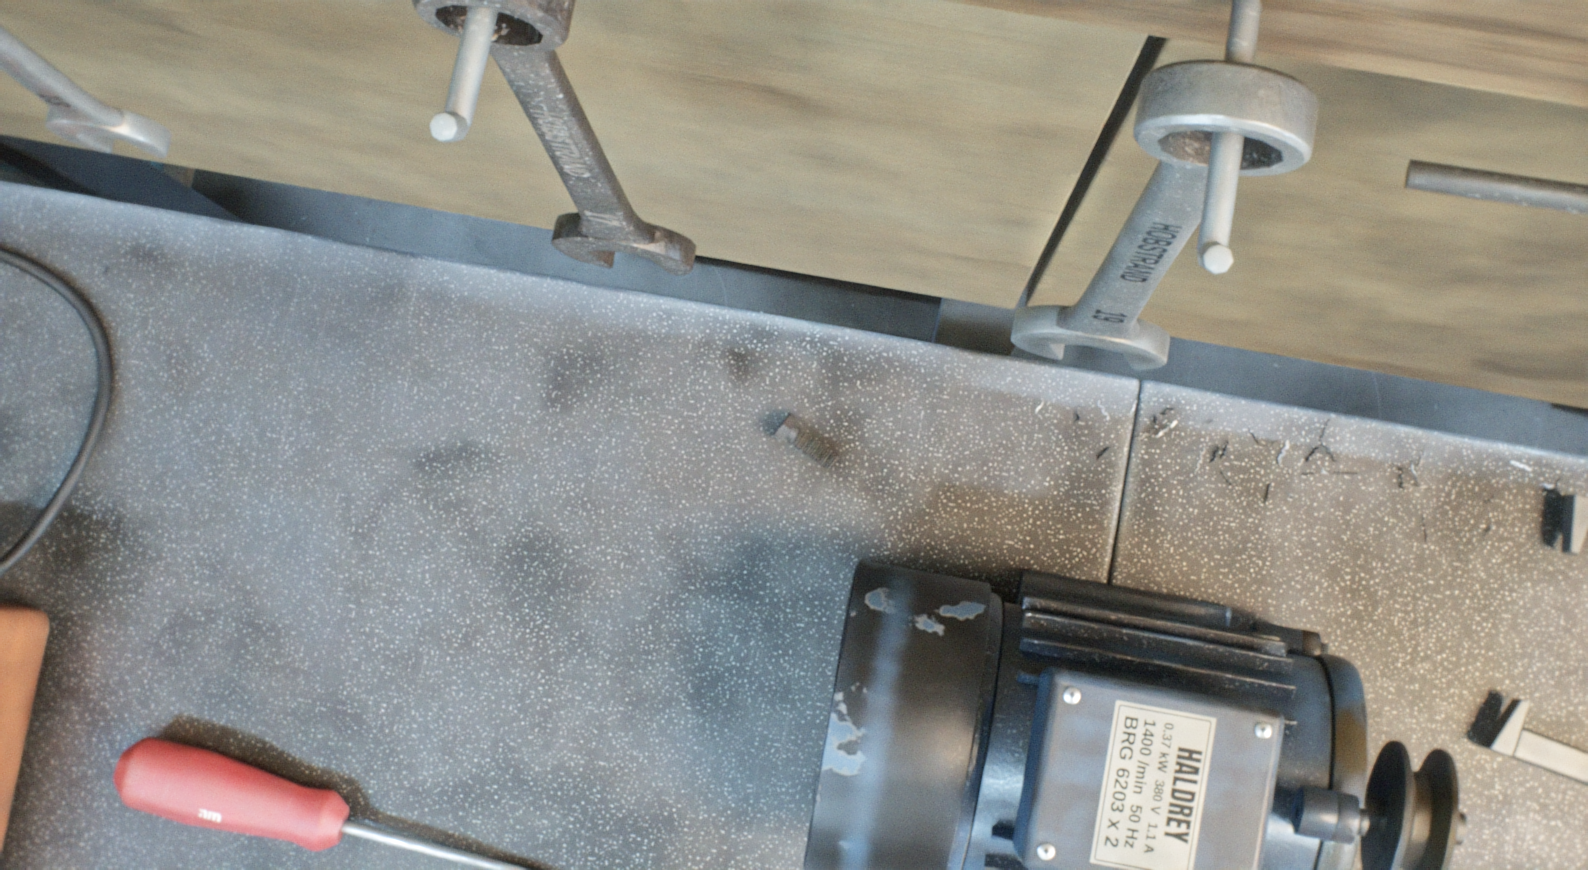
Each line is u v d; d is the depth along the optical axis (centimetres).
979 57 46.2
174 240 92.8
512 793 89.8
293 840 88.0
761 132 57.8
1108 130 54.1
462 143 67.4
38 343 92.5
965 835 77.1
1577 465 89.8
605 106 58.1
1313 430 90.3
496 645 90.5
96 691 90.8
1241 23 32.9
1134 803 71.3
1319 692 78.5
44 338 92.5
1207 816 71.2
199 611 91.1
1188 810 71.2
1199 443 90.4
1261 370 175.6
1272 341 77.6
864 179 61.6
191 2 54.6
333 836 87.7
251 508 91.4
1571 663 88.9
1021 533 90.2
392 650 90.6
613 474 91.1
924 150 56.4
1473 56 34.1
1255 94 32.0
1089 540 90.1
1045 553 90.1
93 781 90.4
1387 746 82.7
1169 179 36.5
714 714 89.9
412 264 92.3
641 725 89.9
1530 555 89.4
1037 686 77.5
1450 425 174.6
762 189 66.0
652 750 89.8
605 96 56.8
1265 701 77.8
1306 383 175.4
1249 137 34.3
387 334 92.0
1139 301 46.7
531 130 63.3
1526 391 78.5
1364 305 67.2
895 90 50.5
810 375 91.2
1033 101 49.2
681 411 91.3
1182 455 90.4
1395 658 89.2
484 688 90.3
